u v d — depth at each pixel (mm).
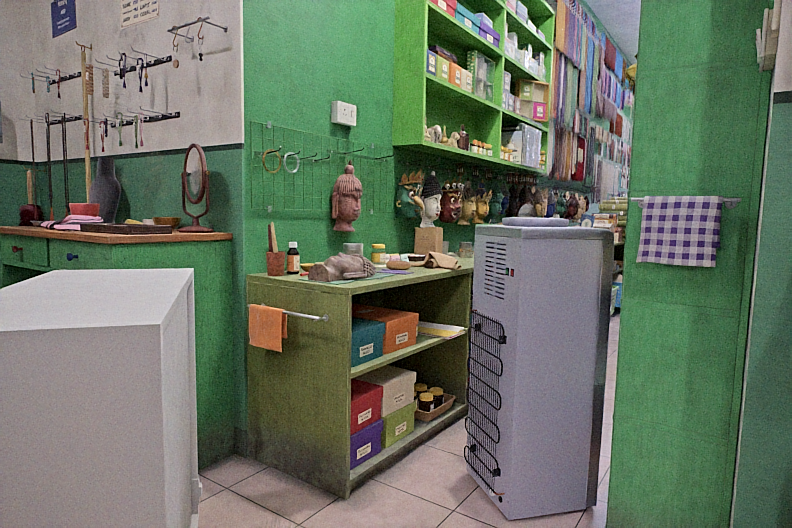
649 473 1344
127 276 1259
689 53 1224
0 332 685
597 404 1576
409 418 2014
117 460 748
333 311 1619
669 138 1261
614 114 5951
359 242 2383
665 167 1270
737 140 1182
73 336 713
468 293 2286
